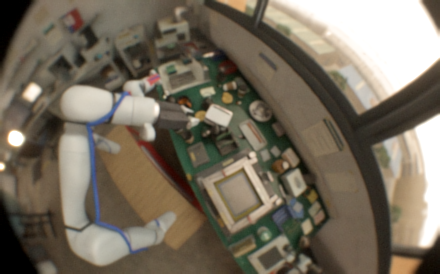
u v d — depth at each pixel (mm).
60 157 88
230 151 724
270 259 477
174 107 327
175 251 945
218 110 771
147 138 226
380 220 230
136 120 222
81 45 824
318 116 547
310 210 634
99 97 147
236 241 534
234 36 863
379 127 256
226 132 768
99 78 1503
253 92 954
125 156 780
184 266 871
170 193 738
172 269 823
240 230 552
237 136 788
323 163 610
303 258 344
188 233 643
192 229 659
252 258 480
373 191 301
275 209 629
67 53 603
